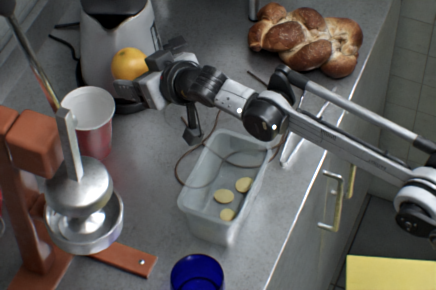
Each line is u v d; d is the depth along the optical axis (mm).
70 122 1409
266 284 1752
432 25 2375
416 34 2416
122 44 1868
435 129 2629
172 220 1832
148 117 1973
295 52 2010
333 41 2013
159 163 1908
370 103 2354
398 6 2312
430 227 1412
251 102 1532
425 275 1839
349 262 1858
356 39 2017
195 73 1596
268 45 2016
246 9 2139
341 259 2811
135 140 1941
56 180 1508
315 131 1518
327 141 1518
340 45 2020
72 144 1438
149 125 1961
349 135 1508
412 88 2553
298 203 1849
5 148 1483
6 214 1847
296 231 1928
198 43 2084
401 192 1443
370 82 2255
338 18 2049
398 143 2726
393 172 1477
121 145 1934
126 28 1847
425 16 2364
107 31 1821
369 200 2924
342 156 1522
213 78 1559
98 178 1510
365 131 2415
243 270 1769
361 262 1857
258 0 2074
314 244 2190
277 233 1812
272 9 2051
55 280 1749
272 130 1512
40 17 2044
